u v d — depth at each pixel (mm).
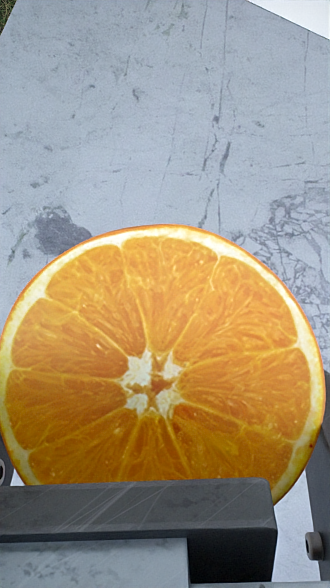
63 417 108
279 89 384
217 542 67
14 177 396
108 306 105
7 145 396
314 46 382
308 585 65
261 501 66
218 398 106
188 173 390
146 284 105
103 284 105
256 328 105
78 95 392
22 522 67
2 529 66
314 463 114
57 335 106
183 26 386
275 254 388
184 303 105
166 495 68
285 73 383
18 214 397
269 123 385
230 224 389
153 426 107
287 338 105
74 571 64
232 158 387
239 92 385
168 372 106
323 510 109
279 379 106
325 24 365
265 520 64
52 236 396
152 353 106
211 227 390
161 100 389
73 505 68
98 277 104
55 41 391
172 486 69
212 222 390
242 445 107
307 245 387
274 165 386
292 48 382
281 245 388
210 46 385
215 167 388
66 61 391
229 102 386
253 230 389
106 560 64
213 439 107
